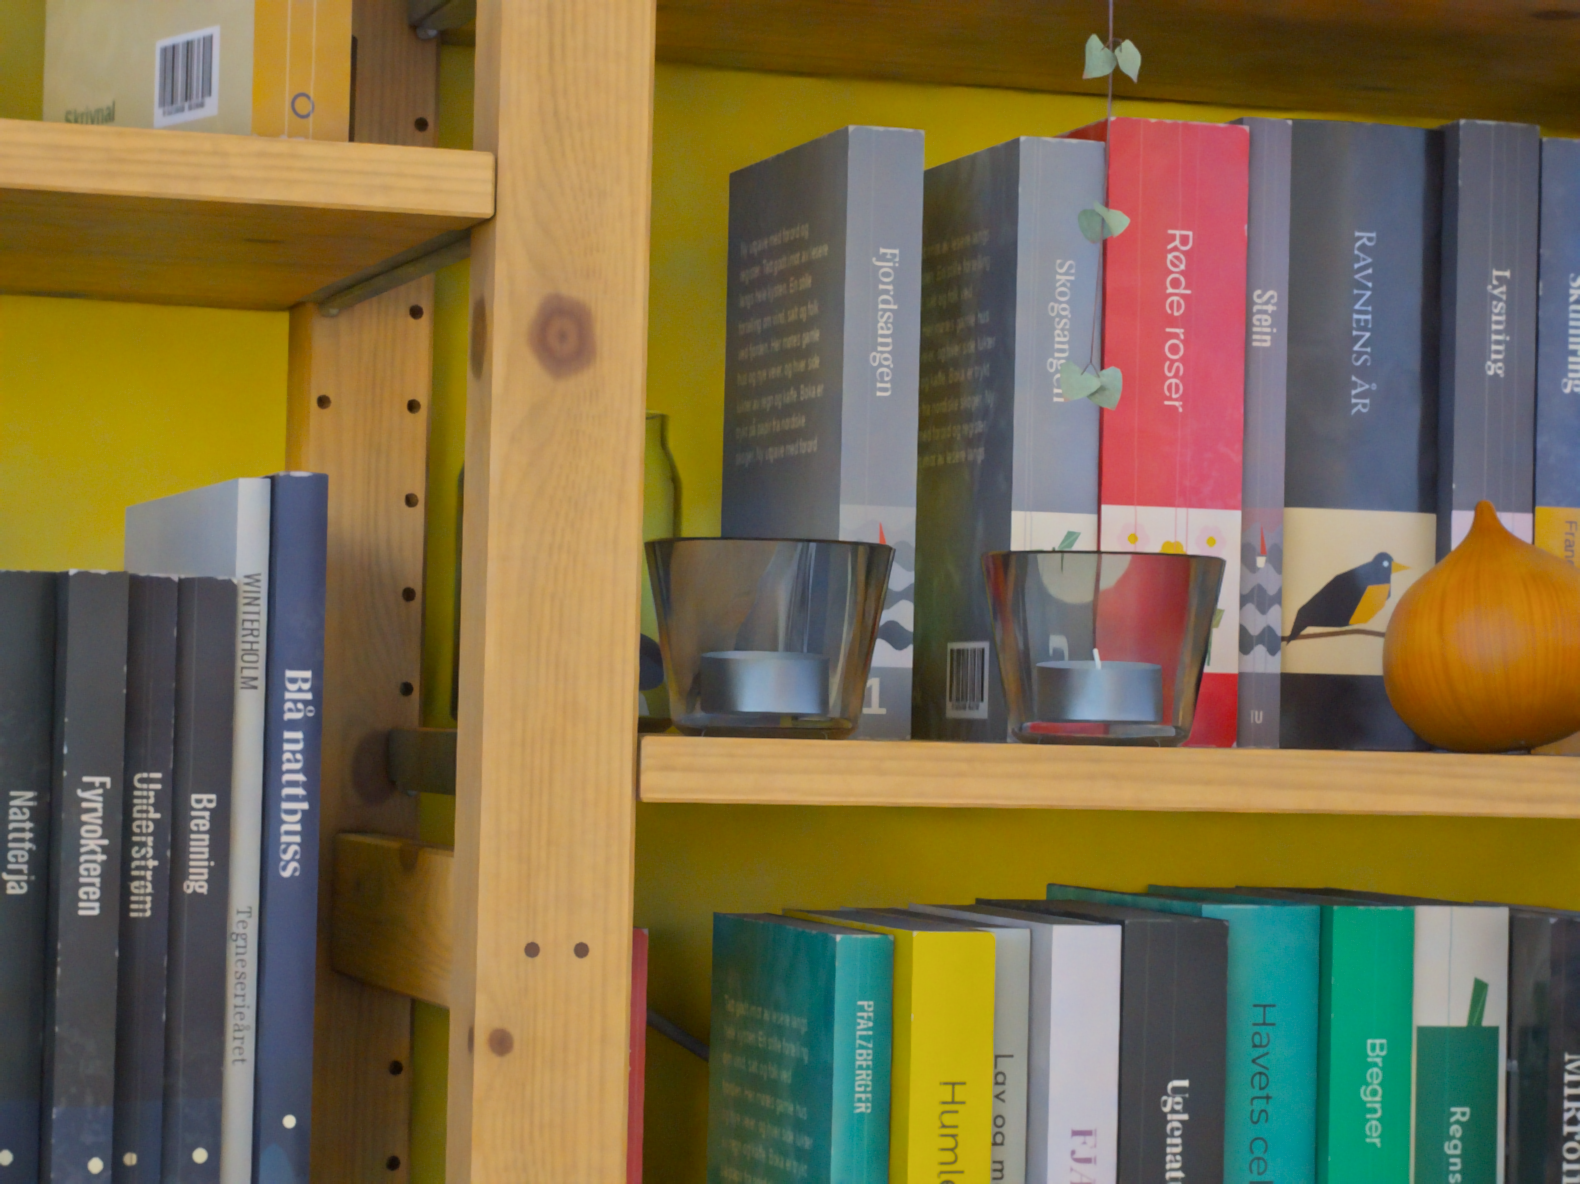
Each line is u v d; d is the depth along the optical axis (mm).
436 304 1450
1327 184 1344
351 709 1386
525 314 1133
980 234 1332
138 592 1132
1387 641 1275
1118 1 1316
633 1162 1192
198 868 1142
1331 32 1365
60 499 1408
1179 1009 1244
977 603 1323
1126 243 1307
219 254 1242
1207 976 1248
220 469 1425
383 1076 1386
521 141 1133
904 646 1286
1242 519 1324
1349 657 1341
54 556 1407
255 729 1154
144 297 1381
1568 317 1359
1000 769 1172
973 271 1337
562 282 1136
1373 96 1501
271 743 1148
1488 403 1350
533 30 1135
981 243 1330
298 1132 1146
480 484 1141
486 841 1127
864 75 1479
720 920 1338
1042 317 1300
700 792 1144
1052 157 1302
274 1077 1144
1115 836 1525
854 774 1158
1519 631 1242
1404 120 1568
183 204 1119
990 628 1311
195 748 1143
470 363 1157
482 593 1134
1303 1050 1280
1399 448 1350
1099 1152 1237
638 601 1142
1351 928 1279
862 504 1282
